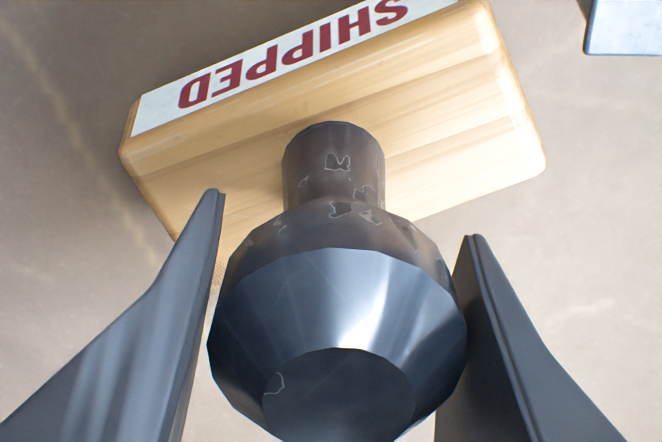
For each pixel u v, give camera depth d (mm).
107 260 233
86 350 124
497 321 147
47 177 221
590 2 182
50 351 247
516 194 224
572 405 133
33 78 208
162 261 233
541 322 244
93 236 229
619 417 261
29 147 217
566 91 211
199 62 206
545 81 209
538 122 215
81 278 235
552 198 225
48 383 118
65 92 210
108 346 125
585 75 209
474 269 157
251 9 200
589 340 247
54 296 238
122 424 115
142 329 129
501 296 151
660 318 243
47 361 249
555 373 138
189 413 258
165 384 121
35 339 245
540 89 210
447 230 229
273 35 203
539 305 241
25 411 113
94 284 236
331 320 139
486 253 161
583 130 216
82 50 205
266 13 201
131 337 127
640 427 262
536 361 140
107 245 230
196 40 204
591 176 222
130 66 207
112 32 203
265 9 200
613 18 183
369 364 139
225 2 200
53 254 232
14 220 227
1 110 212
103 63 206
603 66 208
